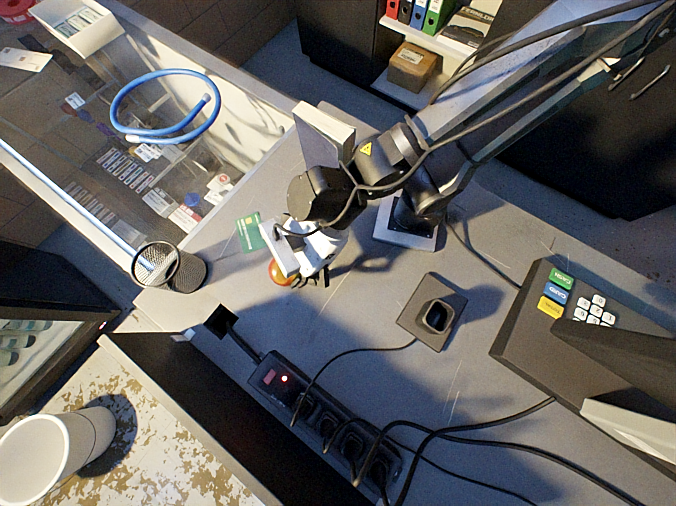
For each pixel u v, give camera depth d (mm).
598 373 428
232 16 1767
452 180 378
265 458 336
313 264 418
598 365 433
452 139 260
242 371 475
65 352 1221
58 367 1230
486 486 415
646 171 1229
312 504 317
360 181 338
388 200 564
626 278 522
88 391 1316
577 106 1186
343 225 380
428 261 537
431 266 534
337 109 667
